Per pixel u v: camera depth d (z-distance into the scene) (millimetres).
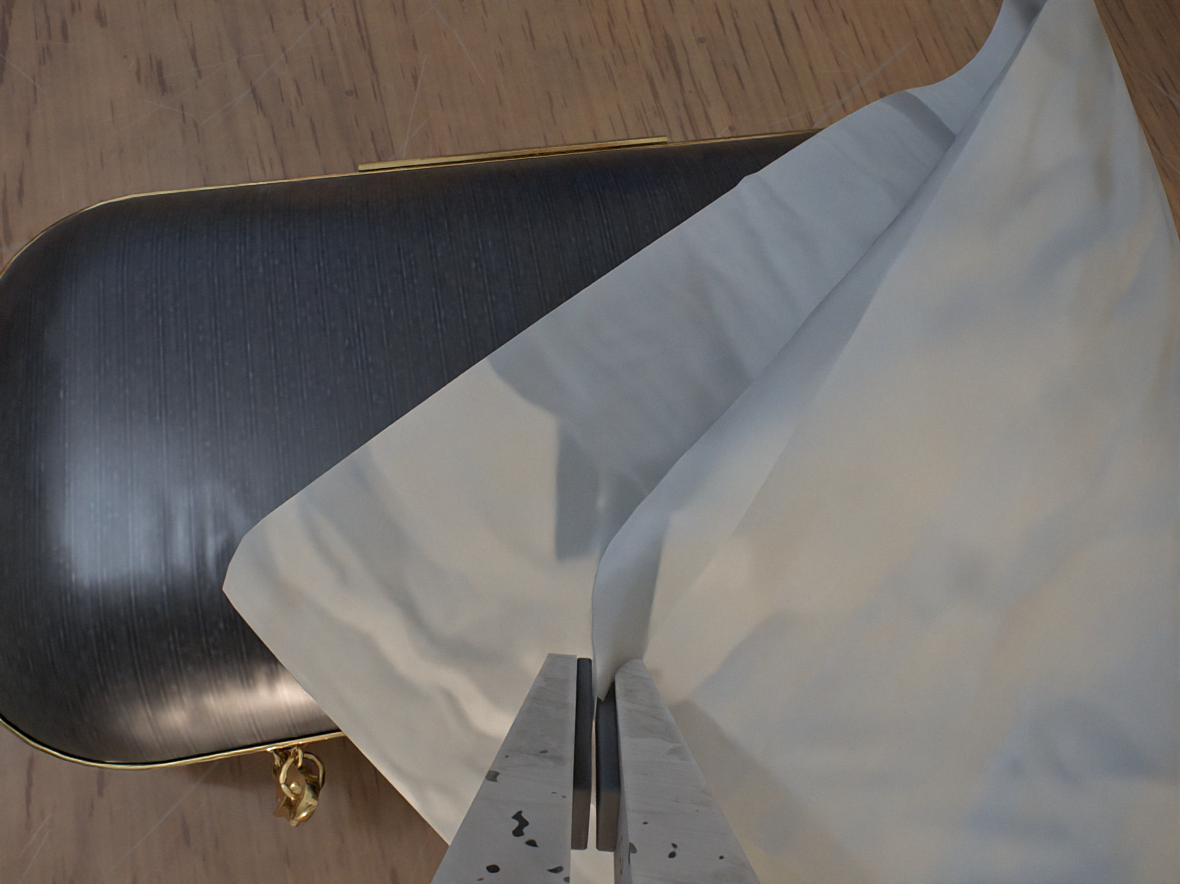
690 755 93
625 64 212
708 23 218
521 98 206
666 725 100
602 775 92
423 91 204
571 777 86
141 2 205
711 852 75
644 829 78
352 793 155
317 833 152
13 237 183
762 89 213
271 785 154
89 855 148
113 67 198
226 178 192
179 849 150
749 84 213
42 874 147
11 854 147
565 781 85
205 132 195
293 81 202
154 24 203
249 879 149
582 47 212
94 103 195
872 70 218
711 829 78
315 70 203
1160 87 225
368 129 199
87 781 152
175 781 153
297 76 202
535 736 95
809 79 216
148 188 189
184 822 151
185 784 153
